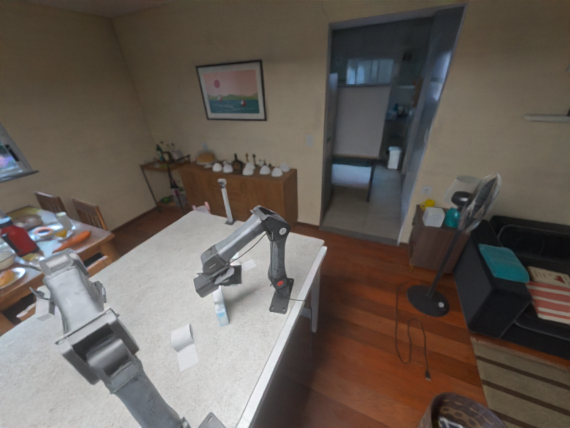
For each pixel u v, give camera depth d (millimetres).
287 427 1275
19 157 2165
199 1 2113
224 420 623
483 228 1896
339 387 1427
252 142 2658
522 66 1495
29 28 2057
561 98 1496
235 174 2524
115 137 2867
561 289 1461
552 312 1354
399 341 1652
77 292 462
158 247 1309
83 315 430
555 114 1531
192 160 3225
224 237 1360
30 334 876
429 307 1848
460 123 1778
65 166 2466
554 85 1480
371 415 1302
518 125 1647
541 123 1593
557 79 1462
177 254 1246
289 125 2365
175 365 752
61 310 435
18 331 889
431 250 1982
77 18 2341
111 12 2427
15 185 2152
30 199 2262
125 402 447
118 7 2290
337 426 1268
